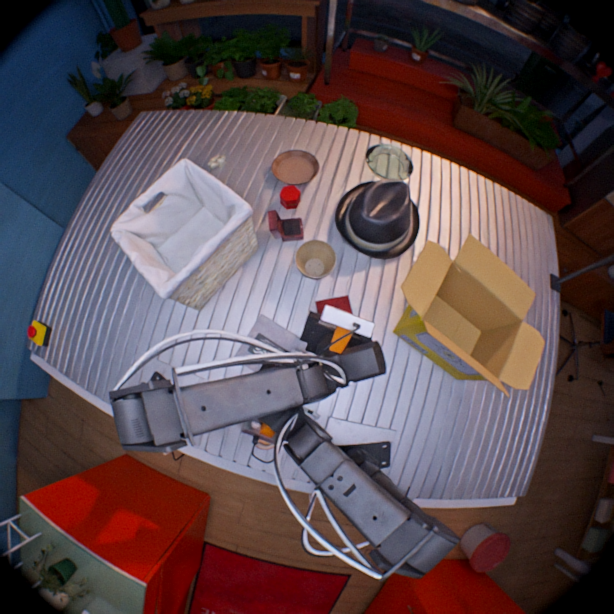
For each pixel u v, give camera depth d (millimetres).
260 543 1299
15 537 981
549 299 735
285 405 353
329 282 732
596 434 1401
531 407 654
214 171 812
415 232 764
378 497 282
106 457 1388
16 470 1259
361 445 619
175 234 730
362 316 713
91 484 900
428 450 632
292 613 1124
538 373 676
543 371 684
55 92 1024
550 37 545
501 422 644
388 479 416
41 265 1271
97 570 482
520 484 589
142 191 799
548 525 1226
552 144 828
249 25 2588
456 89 1058
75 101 1234
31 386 1285
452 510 1342
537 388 664
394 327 707
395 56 1051
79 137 1321
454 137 1089
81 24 861
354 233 730
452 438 638
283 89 1124
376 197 671
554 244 787
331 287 741
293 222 742
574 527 1182
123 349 681
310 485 615
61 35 791
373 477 424
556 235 1153
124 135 874
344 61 1208
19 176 1067
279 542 1304
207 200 671
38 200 1317
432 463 623
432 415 666
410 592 902
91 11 853
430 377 684
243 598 1155
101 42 1043
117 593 462
